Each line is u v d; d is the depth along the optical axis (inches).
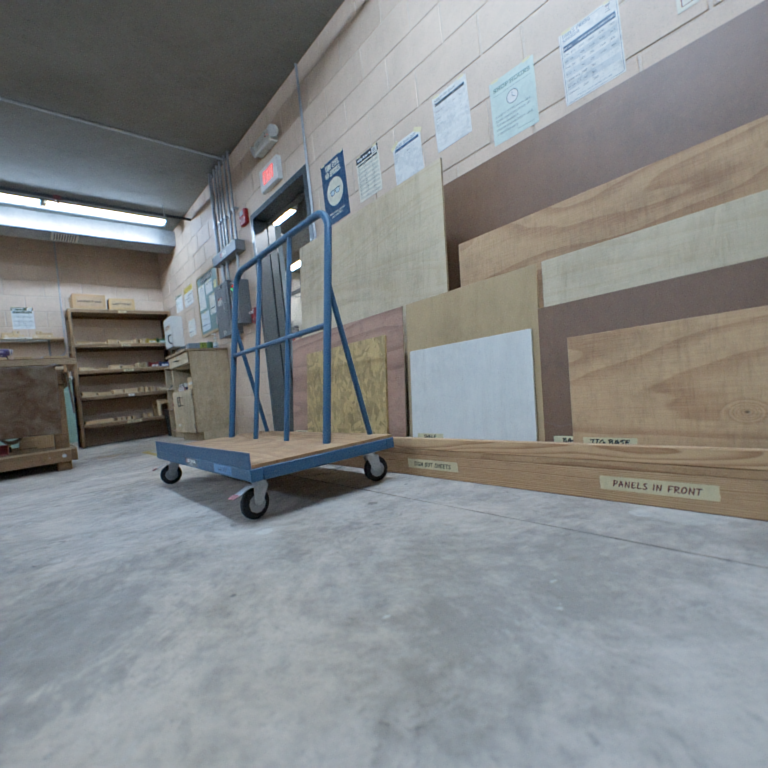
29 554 47.73
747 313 36.33
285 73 122.98
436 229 70.13
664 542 32.62
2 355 145.78
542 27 66.29
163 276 245.09
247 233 154.26
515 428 53.75
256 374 80.61
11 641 28.84
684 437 39.54
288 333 71.65
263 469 49.36
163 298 249.17
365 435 65.28
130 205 190.68
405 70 88.89
